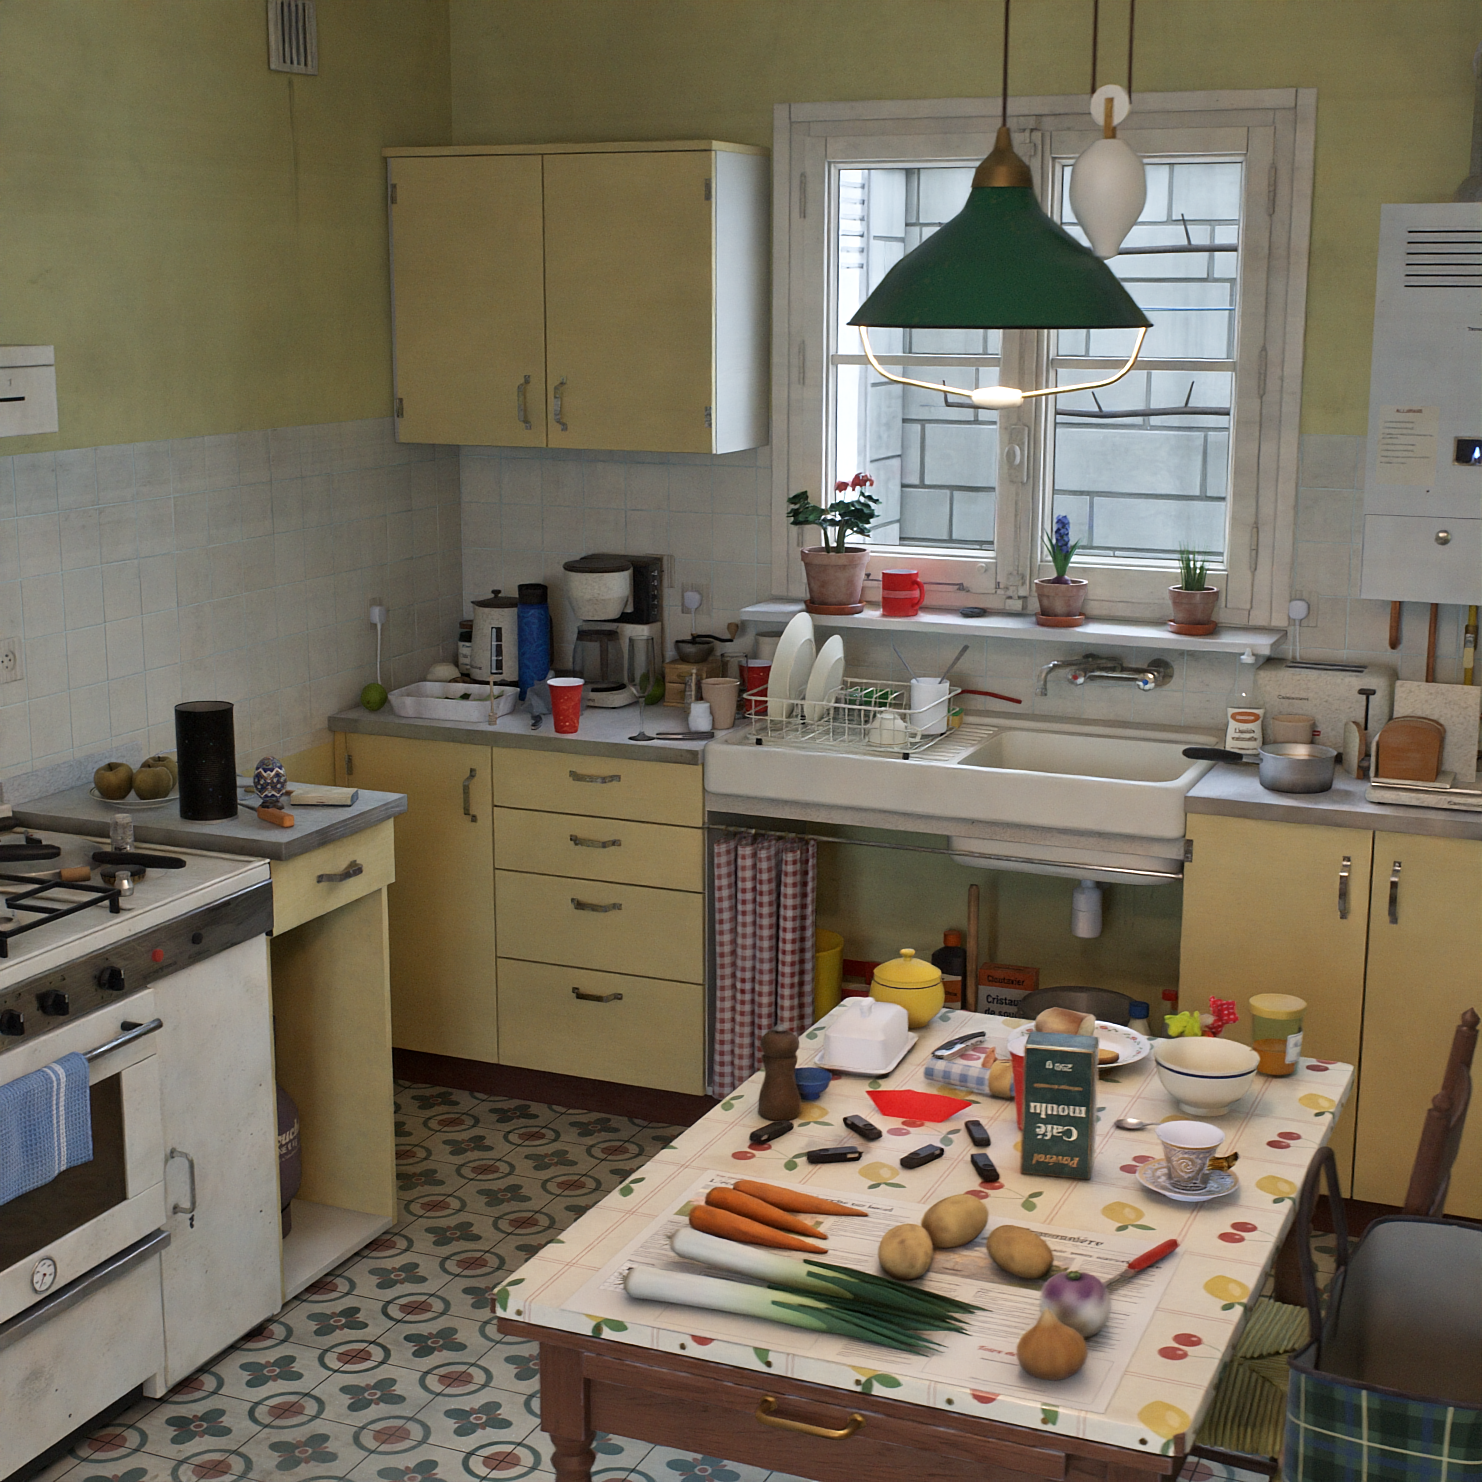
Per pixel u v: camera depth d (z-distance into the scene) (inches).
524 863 188.83
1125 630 181.75
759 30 190.65
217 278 173.85
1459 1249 98.27
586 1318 91.38
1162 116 178.34
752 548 199.99
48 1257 128.67
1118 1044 122.58
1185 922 166.81
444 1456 137.00
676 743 182.04
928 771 171.86
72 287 158.59
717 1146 108.96
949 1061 117.23
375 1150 166.72
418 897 193.77
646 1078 188.05
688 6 192.77
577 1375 94.63
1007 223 95.46
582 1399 94.79
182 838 149.90
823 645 199.03
